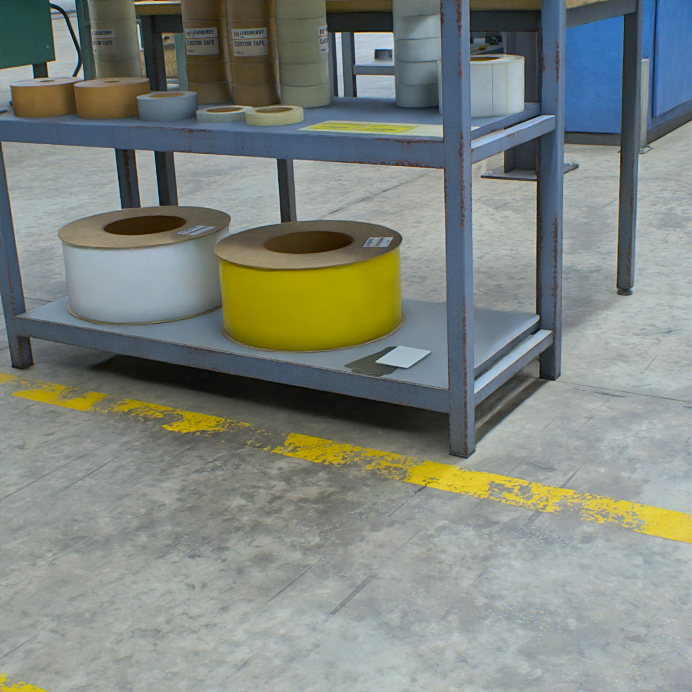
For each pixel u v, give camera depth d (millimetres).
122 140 2484
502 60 2339
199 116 2467
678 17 5381
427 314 2694
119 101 2574
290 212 3726
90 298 2750
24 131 2628
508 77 2325
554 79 2421
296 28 2528
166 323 2727
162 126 2432
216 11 2671
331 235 2706
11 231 2796
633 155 3080
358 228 2719
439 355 2430
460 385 2230
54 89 2652
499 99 2330
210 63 2702
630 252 3169
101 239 2742
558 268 2565
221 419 2522
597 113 5357
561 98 2446
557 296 2583
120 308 2724
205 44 2686
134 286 2702
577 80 5358
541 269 2572
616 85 5270
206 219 2885
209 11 2664
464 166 2089
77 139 2551
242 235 2710
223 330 2649
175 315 2744
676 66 5456
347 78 7241
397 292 2594
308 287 2443
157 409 2594
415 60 2471
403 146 2133
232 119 2447
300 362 2432
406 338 2542
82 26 7839
